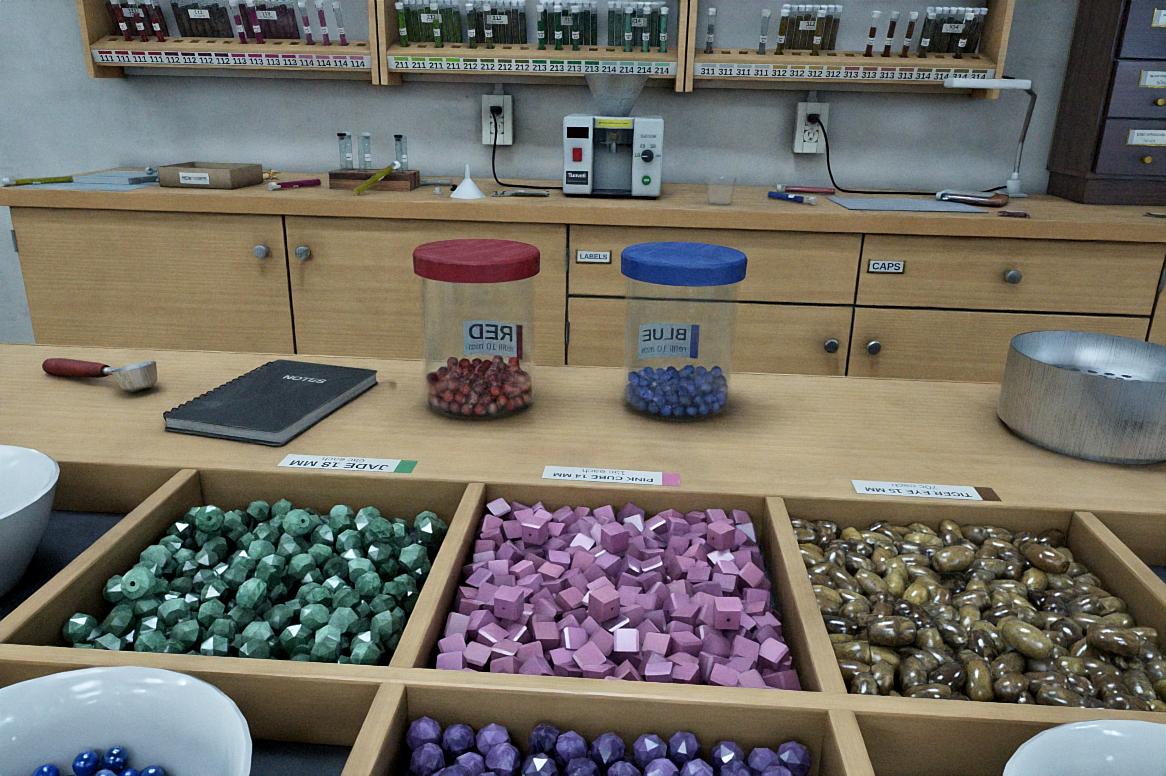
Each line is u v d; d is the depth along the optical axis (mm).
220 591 474
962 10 2030
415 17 2127
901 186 2277
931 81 2063
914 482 589
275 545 538
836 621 460
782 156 2272
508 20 2116
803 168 2278
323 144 2337
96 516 599
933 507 564
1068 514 560
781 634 458
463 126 2298
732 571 501
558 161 2312
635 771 358
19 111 2360
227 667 392
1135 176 2030
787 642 470
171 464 591
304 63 2136
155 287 1985
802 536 543
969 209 1908
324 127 2322
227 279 1968
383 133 2317
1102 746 332
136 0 2232
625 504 577
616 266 1904
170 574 516
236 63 2148
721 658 423
